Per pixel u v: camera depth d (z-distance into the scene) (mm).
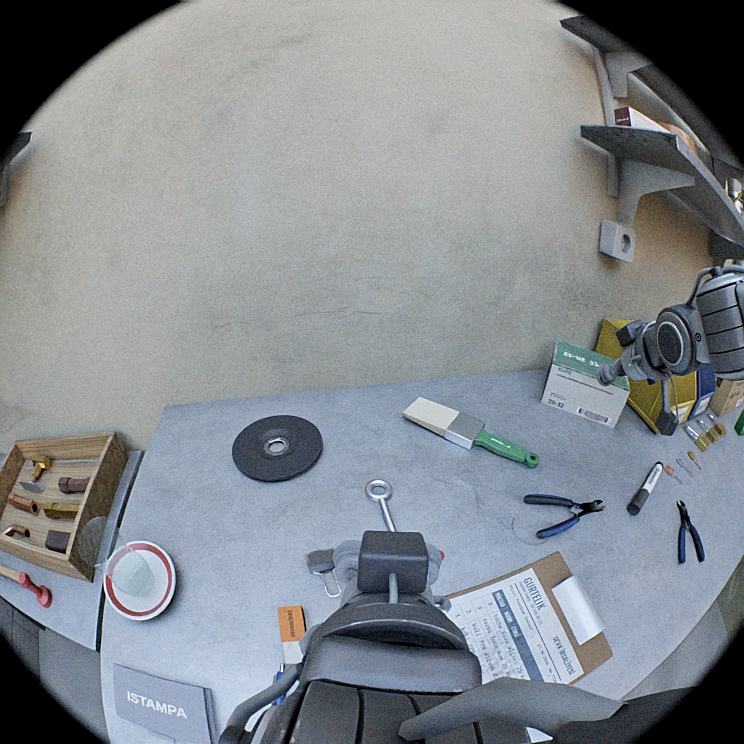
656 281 548
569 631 213
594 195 422
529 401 533
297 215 402
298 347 518
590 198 426
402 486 394
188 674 181
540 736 120
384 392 555
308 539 331
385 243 447
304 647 109
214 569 289
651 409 451
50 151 186
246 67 241
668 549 256
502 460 424
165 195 335
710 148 238
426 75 289
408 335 540
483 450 441
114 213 321
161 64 183
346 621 102
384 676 79
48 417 473
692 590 188
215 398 541
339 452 442
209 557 300
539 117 333
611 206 435
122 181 296
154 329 447
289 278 453
